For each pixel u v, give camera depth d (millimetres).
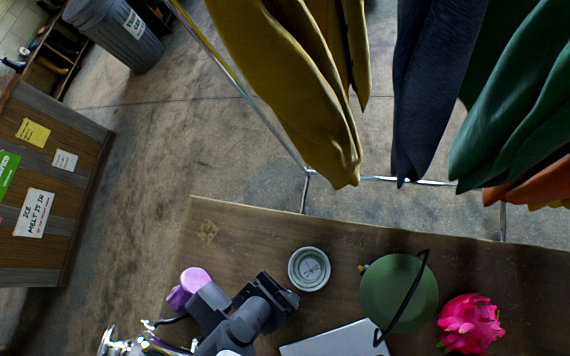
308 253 594
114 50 2150
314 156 461
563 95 181
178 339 641
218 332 325
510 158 294
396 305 319
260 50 223
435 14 147
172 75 2286
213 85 2039
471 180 467
